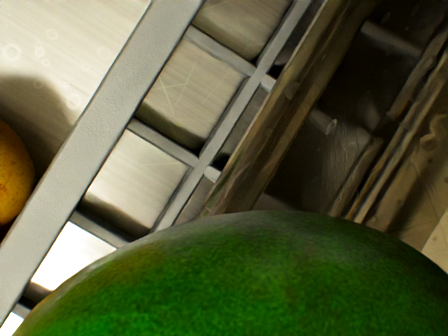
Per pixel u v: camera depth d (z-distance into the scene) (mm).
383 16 255
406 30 228
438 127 189
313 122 262
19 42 301
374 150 201
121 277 75
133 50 210
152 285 72
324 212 209
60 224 212
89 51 306
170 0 210
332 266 73
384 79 223
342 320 68
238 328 67
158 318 69
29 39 302
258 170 280
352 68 255
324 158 232
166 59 213
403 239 190
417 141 191
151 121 312
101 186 312
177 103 313
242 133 318
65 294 77
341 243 77
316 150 243
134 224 315
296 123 275
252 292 70
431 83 195
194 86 313
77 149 211
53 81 305
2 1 299
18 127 305
